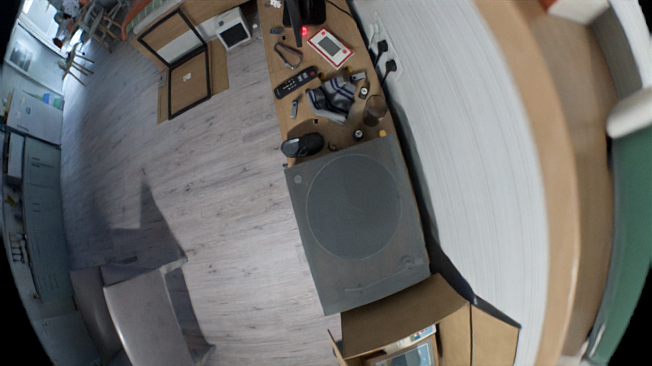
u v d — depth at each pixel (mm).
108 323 472
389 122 682
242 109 1244
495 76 250
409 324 407
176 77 1275
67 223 1076
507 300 265
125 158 1206
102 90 1338
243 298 1059
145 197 1157
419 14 397
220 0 1064
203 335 997
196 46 1340
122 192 1161
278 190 1165
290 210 1147
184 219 1136
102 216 1120
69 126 1299
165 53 1233
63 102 1348
